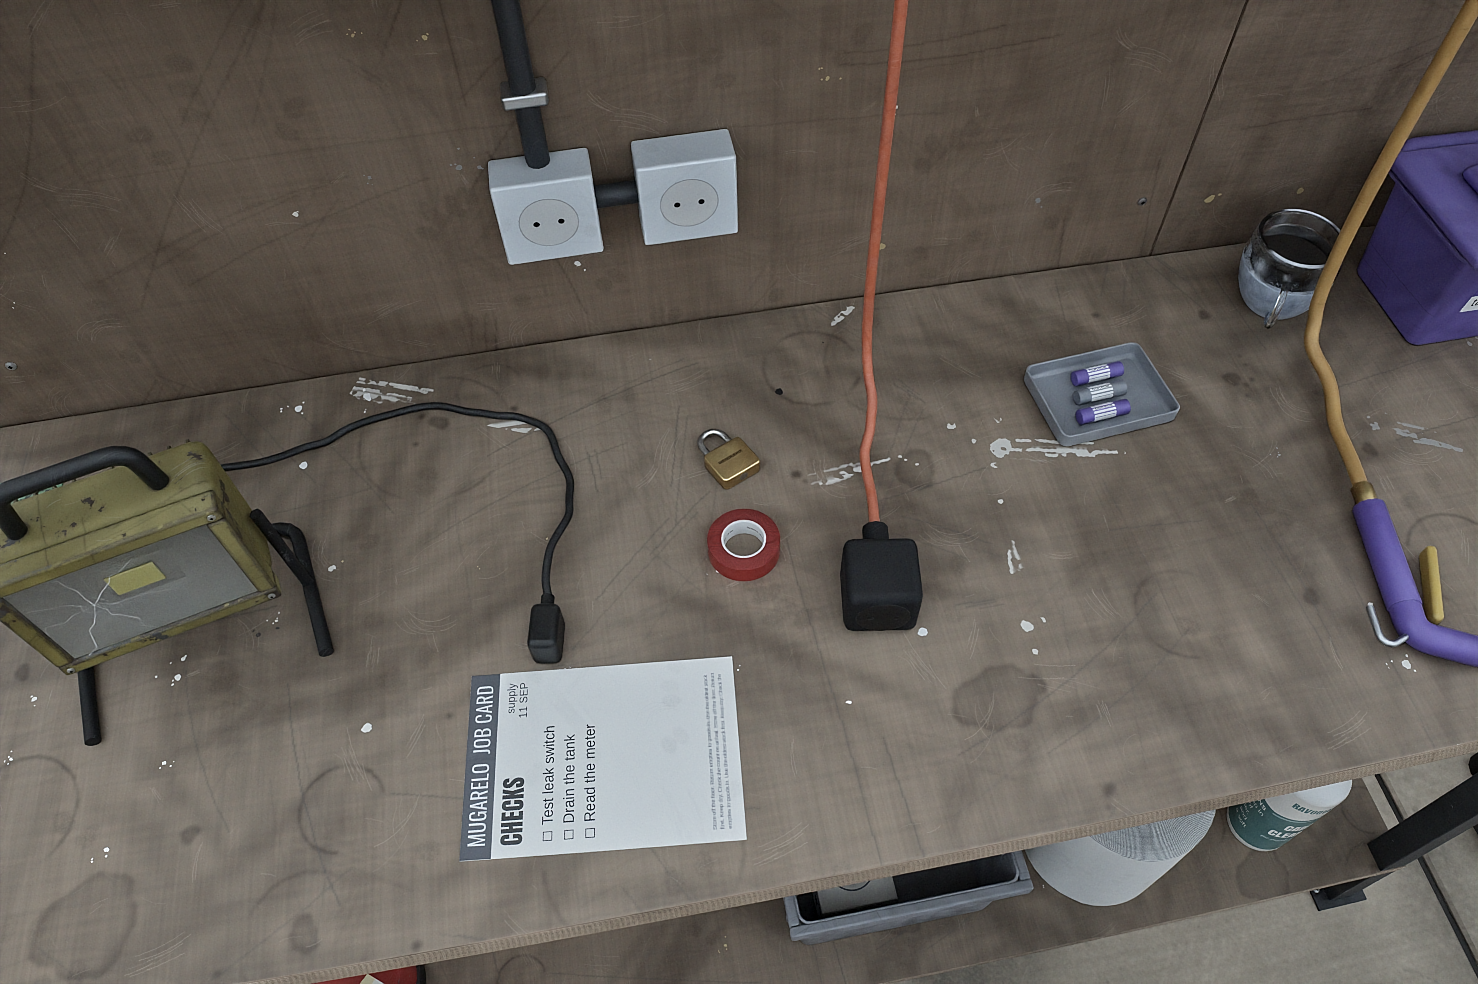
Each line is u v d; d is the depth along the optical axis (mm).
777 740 811
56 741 821
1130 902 1411
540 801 786
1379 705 815
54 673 855
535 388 1020
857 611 830
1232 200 1069
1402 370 1011
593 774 798
